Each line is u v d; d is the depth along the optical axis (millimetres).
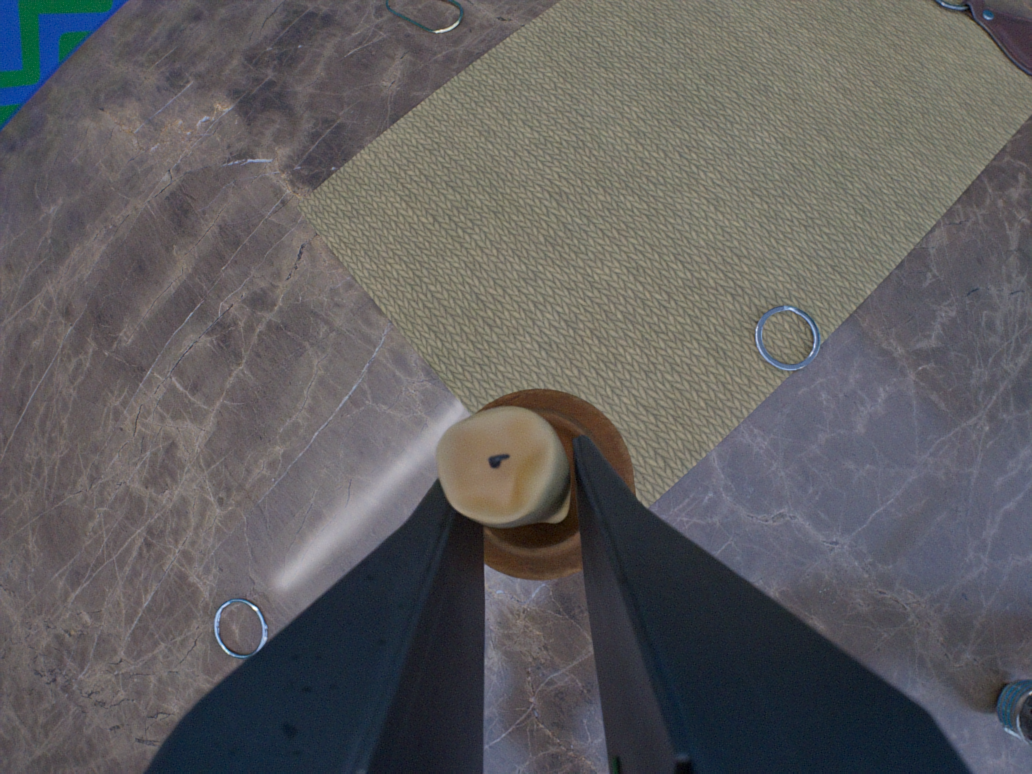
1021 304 247
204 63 346
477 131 299
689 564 65
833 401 253
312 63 331
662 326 267
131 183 335
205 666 270
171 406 299
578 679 246
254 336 299
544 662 250
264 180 318
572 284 276
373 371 286
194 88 342
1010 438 237
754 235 269
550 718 245
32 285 333
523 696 248
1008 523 230
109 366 310
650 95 290
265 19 346
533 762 242
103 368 311
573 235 281
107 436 302
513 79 303
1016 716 194
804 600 239
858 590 236
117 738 268
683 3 299
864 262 259
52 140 358
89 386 310
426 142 302
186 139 334
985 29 270
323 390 288
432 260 288
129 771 264
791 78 282
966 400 244
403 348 286
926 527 236
